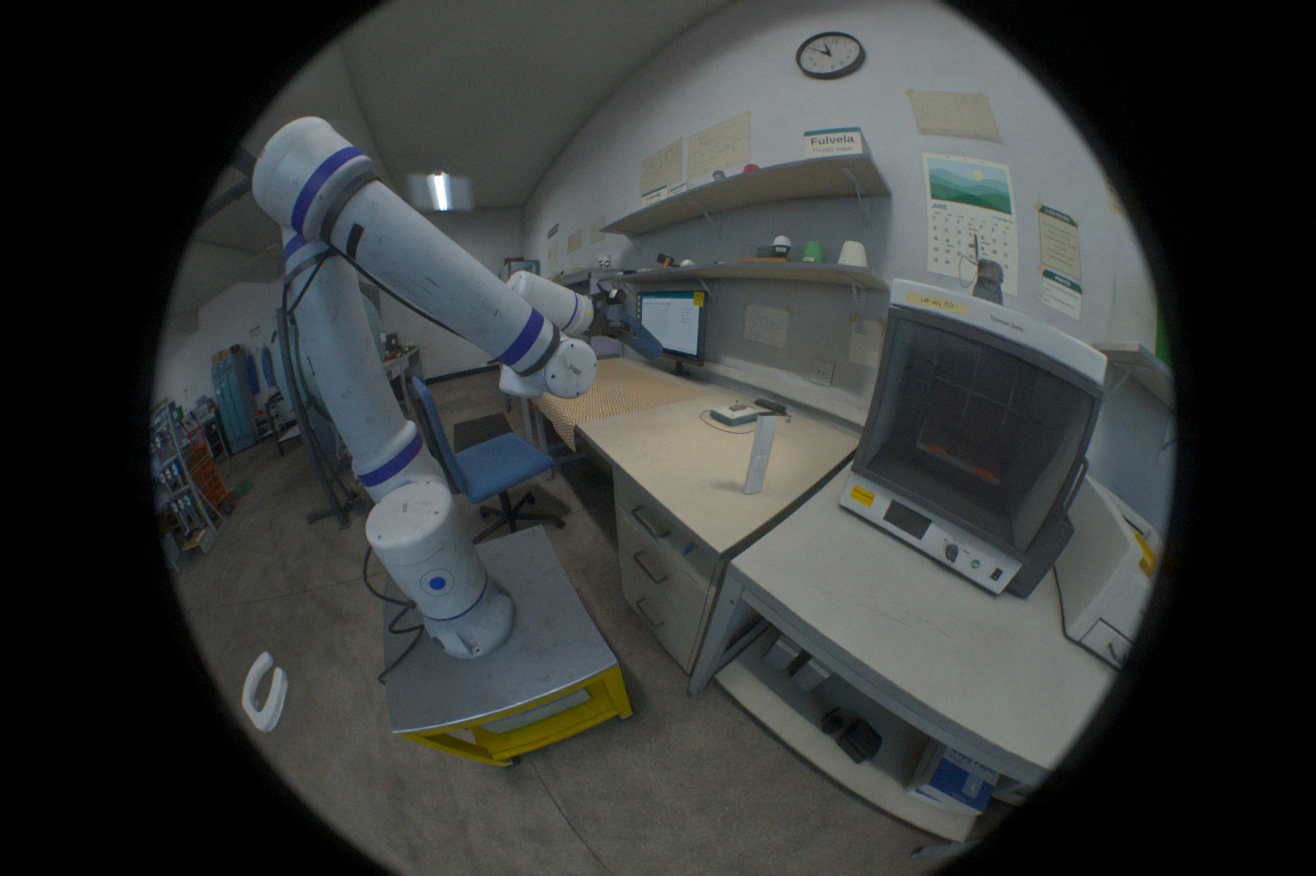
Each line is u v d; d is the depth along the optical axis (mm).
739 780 424
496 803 259
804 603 338
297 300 130
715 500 563
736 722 619
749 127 755
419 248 213
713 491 590
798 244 846
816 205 727
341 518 1067
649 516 676
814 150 492
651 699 709
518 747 384
